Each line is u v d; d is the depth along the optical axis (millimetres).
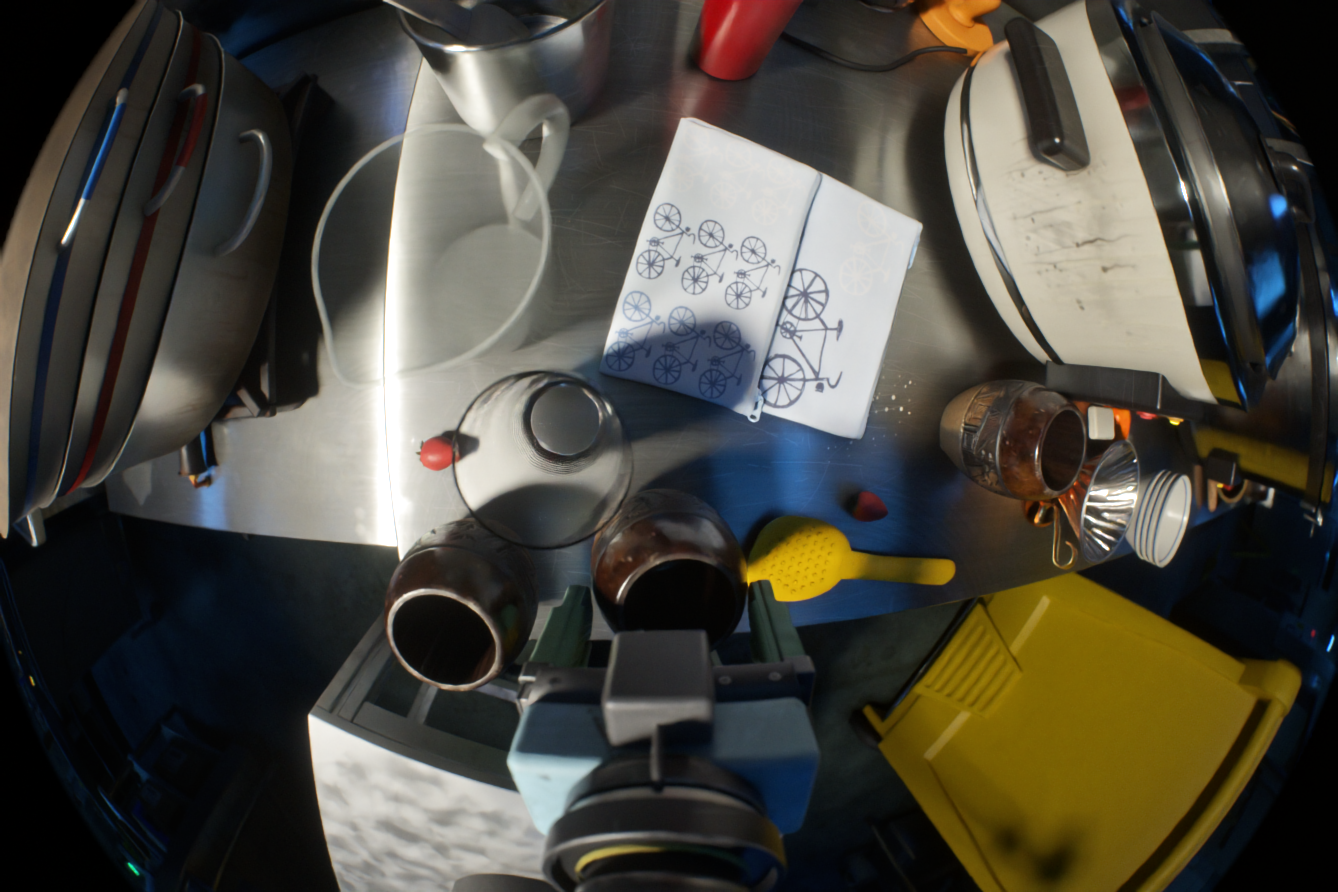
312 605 1069
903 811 1635
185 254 190
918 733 1104
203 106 124
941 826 825
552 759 120
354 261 417
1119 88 109
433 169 262
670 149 270
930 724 1089
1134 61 87
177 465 406
